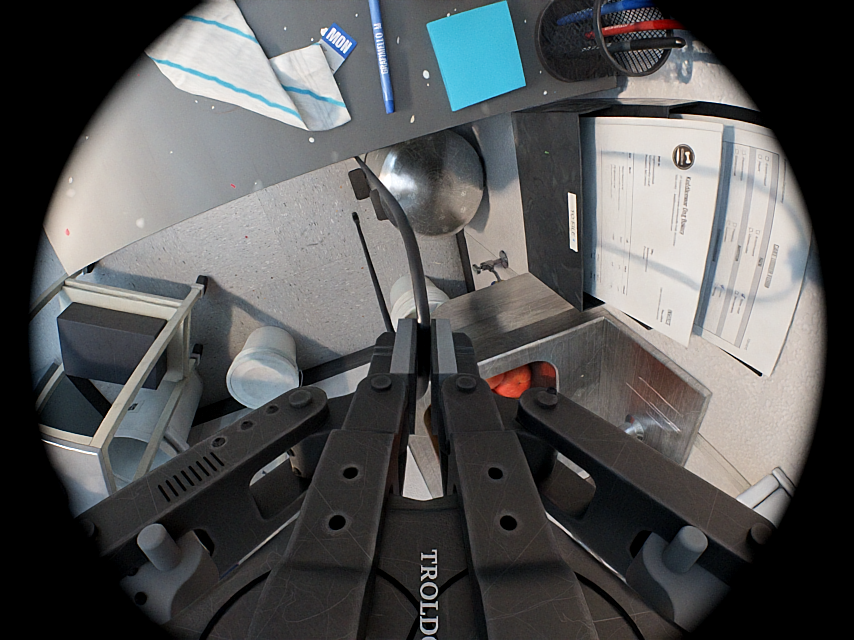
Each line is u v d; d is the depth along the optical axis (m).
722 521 0.051
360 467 0.057
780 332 0.266
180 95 0.253
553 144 0.381
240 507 0.065
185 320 1.029
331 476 0.055
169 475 0.059
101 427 0.572
